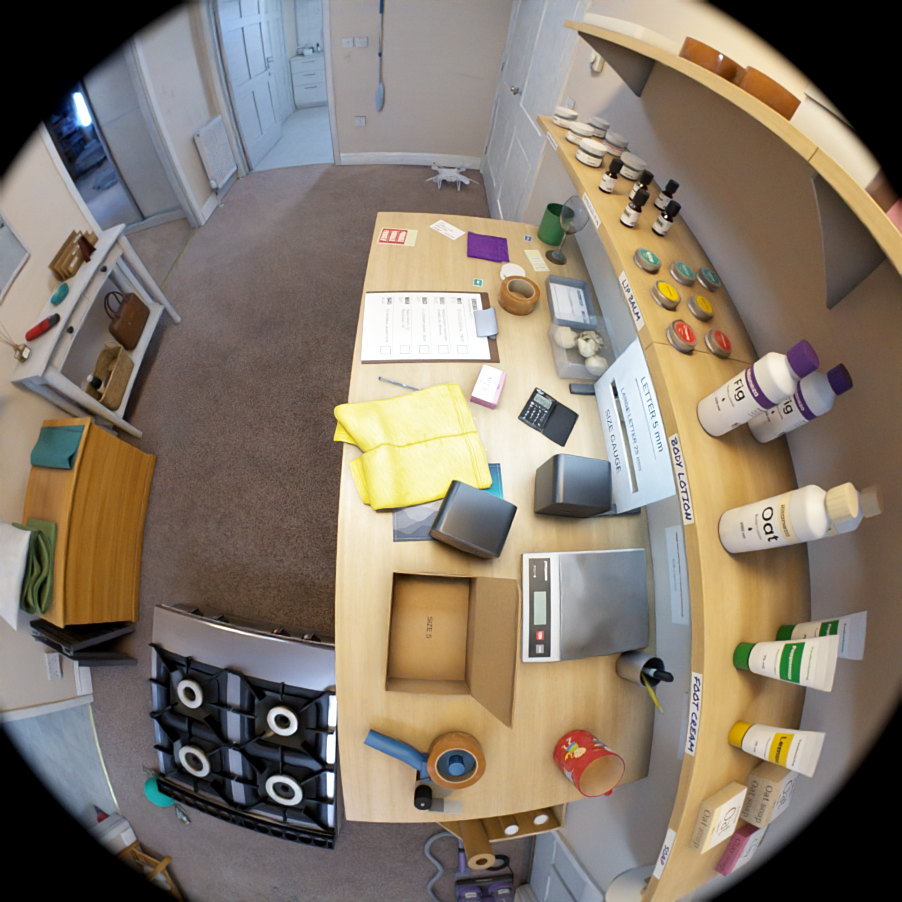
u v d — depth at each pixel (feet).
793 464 1.104
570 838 2.207
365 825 3.267
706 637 0.836
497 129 6.287
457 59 5.089
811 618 0.870
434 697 1.770
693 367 1.181
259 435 5.141
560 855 2.530
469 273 2.859
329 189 7.501
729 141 1.039
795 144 0.339
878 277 0.499
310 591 4.473
